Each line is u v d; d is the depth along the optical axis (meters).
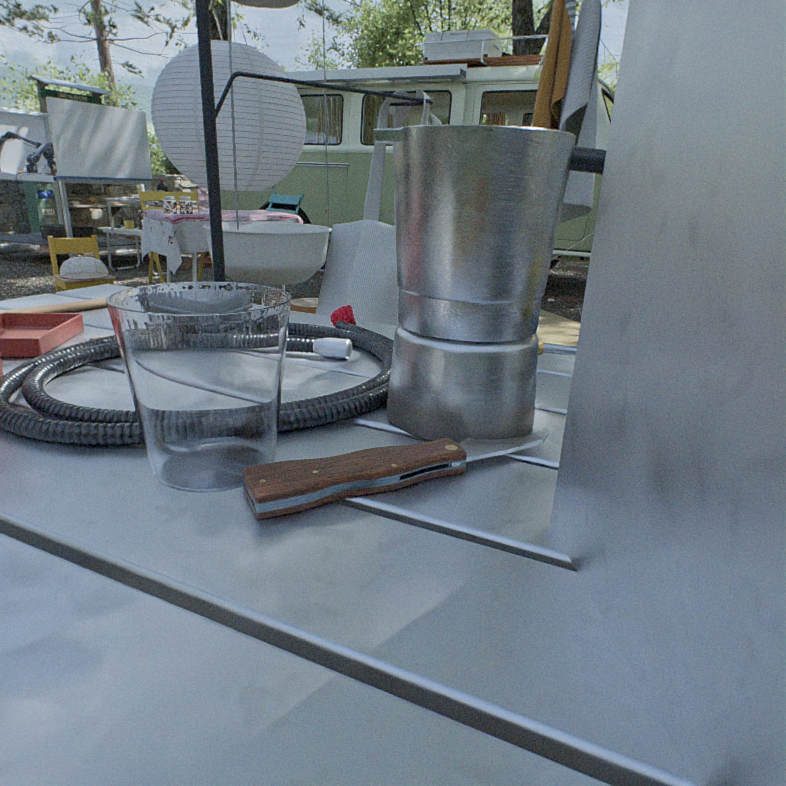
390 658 0.179
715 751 0.137
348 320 0.570
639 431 0.176
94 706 0.159
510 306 0.307
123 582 0.221
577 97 1.827
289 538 0.237
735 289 0.133
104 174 5.589
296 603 0.201
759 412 0.124
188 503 0.259
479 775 0.145
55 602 0.197
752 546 0.125
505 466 0.306
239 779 0.141
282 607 0.199
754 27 0.128
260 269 1.220
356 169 5.569
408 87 5.179
